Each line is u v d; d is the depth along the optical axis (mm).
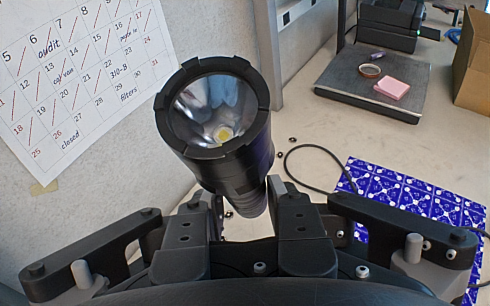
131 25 361
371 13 862
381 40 909
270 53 616
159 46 419
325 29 1003
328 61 899
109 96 374
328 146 631
